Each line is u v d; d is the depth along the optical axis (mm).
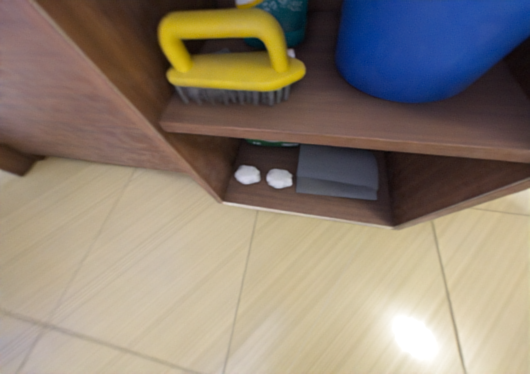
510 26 130
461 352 343
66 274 472
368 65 188
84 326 416
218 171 422
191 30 168
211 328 393
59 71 253
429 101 197
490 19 126
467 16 127
